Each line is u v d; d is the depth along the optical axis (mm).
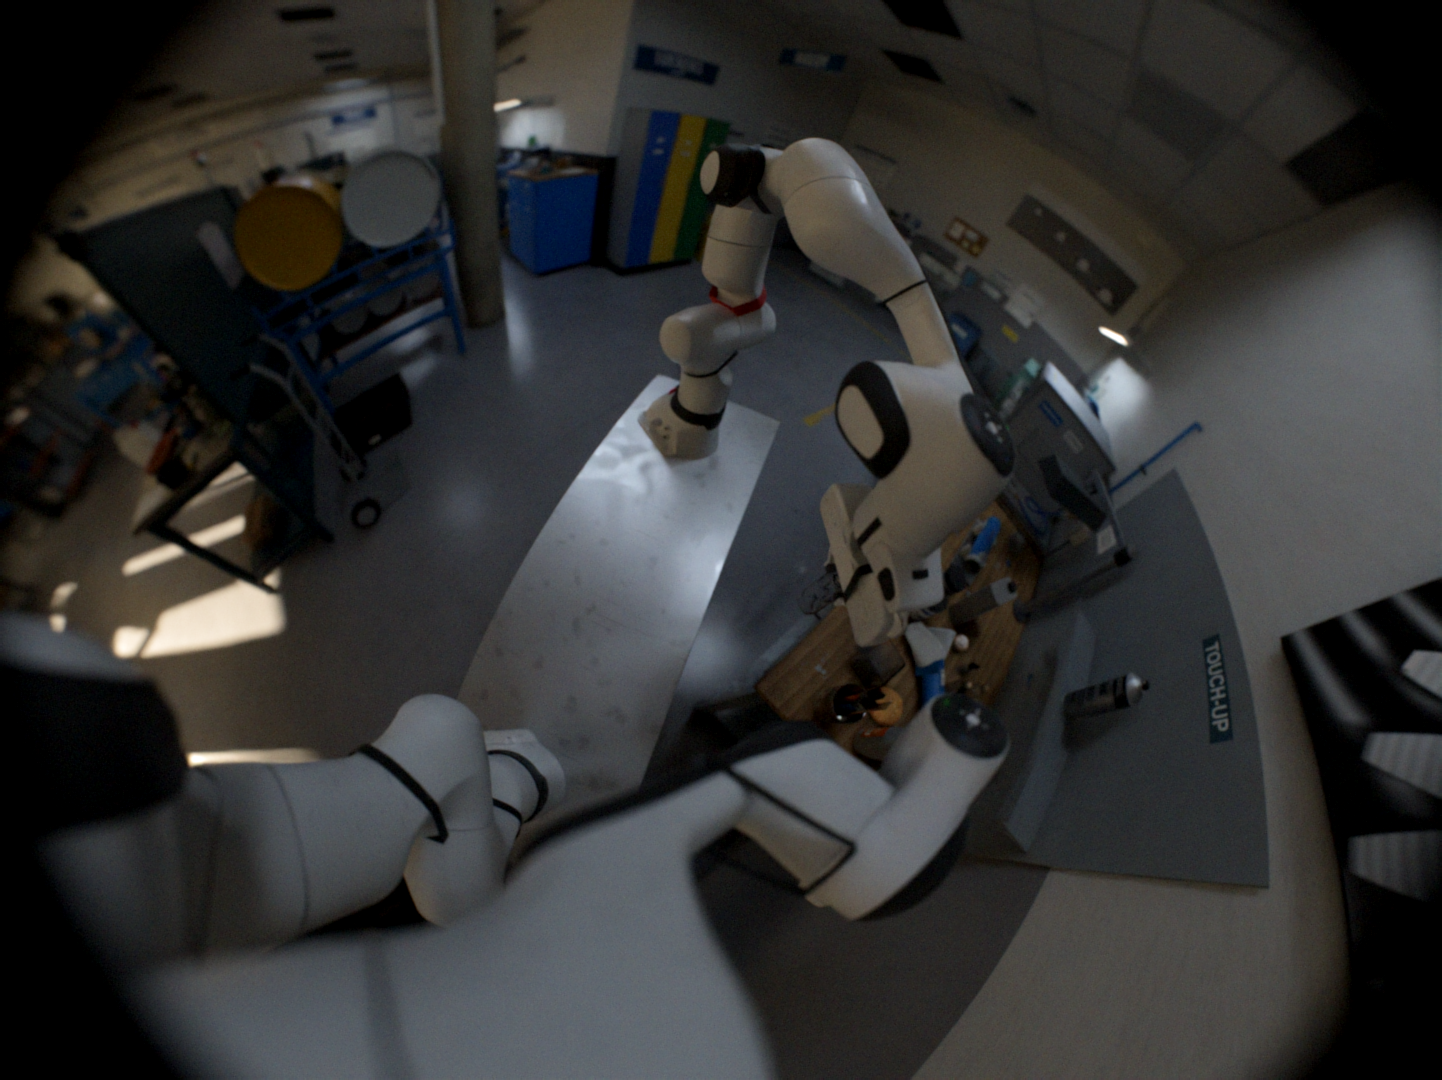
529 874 67
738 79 1556
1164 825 177
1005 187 2008
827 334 3230
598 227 2527
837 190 240
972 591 1015
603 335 2399
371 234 779
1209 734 197
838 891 148
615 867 79
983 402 239
